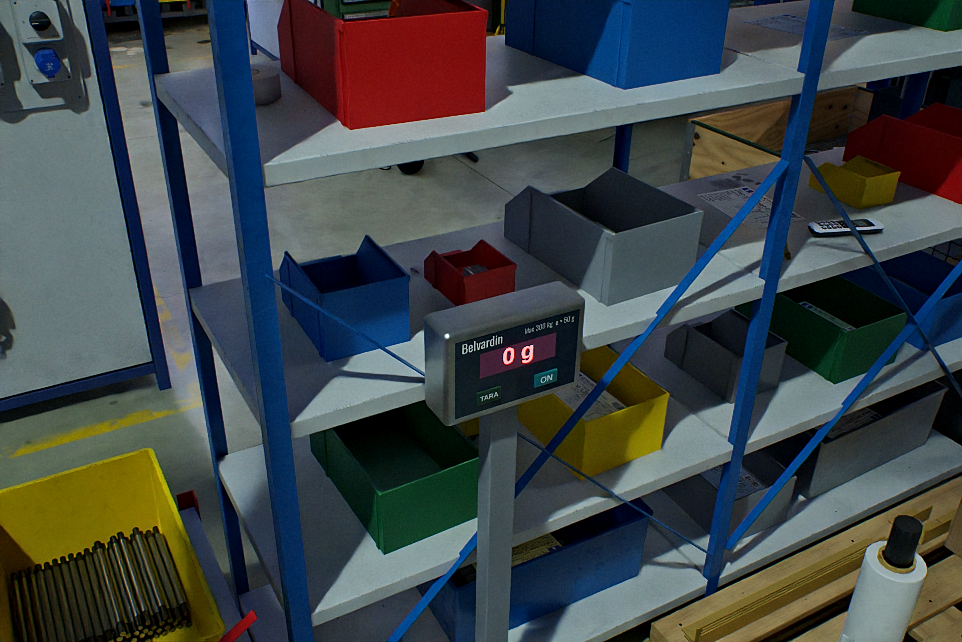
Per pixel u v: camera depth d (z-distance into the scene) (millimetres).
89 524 1742
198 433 2861
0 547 1670
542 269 1783
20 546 1689
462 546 1678
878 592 1496
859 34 1822
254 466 1870
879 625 1520
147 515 1798
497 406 1356
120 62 6782
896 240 1924
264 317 1231
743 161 3957
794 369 2218
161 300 3608
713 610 2078
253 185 1140
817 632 2026
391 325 1508
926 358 2270
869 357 2184
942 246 3647
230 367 1478
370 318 1482
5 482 2646
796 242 1908
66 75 2441
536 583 1975
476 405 1333
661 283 1706
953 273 2069
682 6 1441
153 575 1655
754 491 2311
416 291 1696
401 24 1224
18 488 1640
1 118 2460
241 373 1448
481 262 1743
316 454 1882
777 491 2090
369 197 4564
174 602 1615
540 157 5108
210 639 1353
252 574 2347
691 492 2310
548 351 1356
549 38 1586
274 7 6274
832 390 2141
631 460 1901
